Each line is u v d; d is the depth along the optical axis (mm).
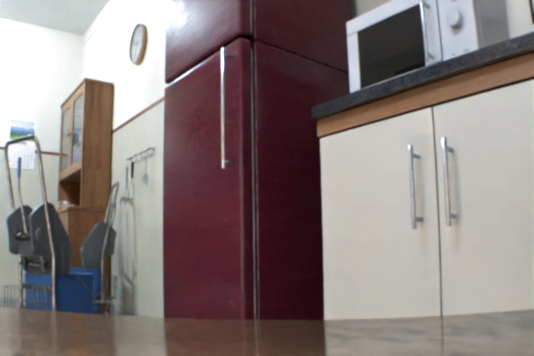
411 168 1072
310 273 1619
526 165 888
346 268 1272
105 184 4197
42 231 2253
